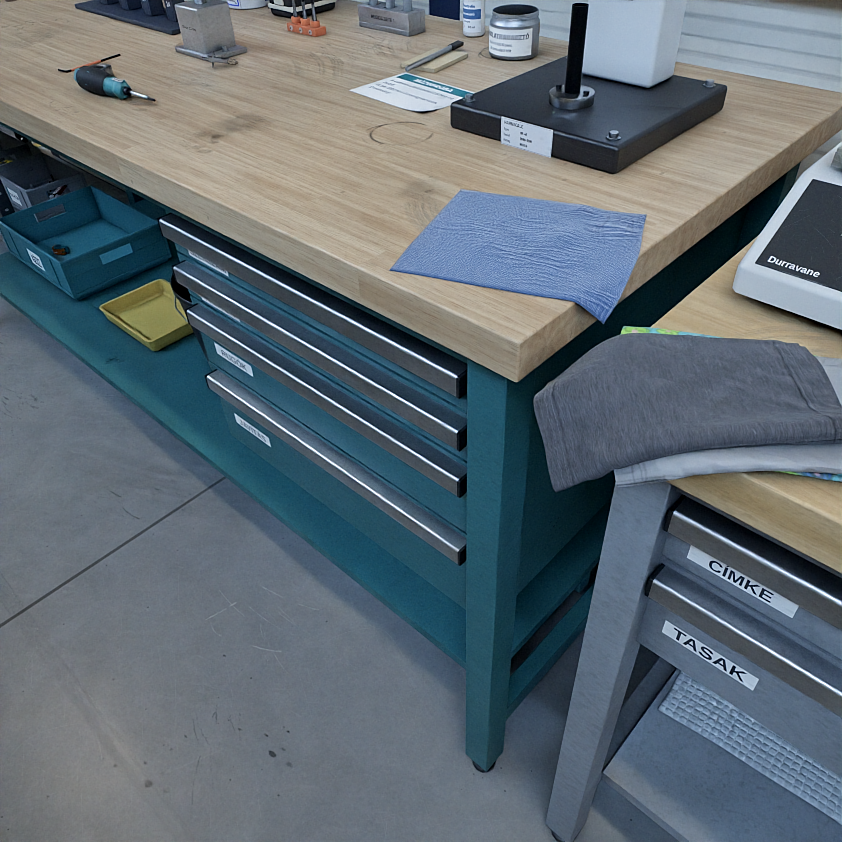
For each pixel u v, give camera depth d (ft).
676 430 1.513
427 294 1.939
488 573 2.662
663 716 3.398
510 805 3.744
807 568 1.712
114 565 4.991
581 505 3.397
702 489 1.598
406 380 2.531
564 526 3.347
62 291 6.489
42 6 4.743
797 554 1.698
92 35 4.131
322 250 2.145
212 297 3.105
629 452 1.535
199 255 2.981
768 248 1.886
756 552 1.752
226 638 4.534
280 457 3.712
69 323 6.092
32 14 4.579
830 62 3.241
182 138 2.865
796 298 1.838
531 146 2.630
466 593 2.871
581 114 2.639
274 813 3.753
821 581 1.683
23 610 4.739
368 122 2.930
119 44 3.964
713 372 1.663
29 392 6.471
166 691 4.281
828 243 1.836
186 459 5.756
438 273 2.014
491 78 3.302
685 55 3.650
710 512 1.850
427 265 2.049
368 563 4.120
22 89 3.414
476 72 3.376
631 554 2.038
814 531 1.450
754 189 2.547
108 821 3.751
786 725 2.090
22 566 5.012
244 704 4.204
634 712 3.586
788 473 1.496
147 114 3.092
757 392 1.606
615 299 1.923
